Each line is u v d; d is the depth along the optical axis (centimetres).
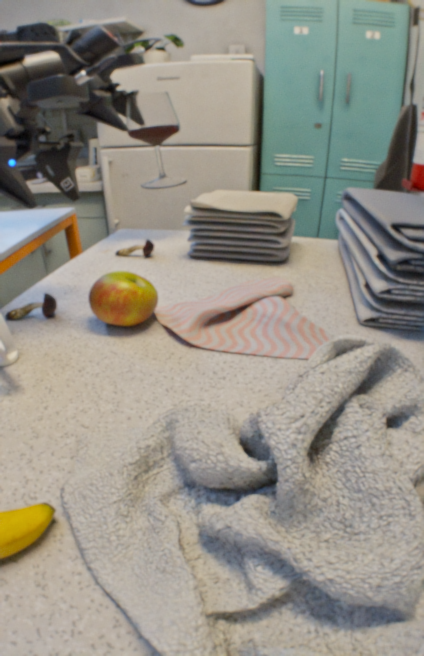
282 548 16.1
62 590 17.7
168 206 145.0
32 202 35.3
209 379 35.3
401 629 14.0
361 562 15.1
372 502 17.7
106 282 40.0
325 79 116.7
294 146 137.1
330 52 109.0
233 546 19.6
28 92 30.2
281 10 100.5
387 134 126.0
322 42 106.9
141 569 18.4
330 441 21.1
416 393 24.0
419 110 100.7
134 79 112.9
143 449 24.1
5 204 163.3
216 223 59.0
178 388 34.2
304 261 62.2
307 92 121.5
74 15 140.5
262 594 16.0
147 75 111.4
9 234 69.1
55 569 18.9
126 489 22.1
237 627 15.6
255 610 16.5
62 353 39.0
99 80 53.0
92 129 184.6
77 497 22.1
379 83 113.3
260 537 16.9
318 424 19.4
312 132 131.9
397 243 39.5
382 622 15.0
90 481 22.6
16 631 15.1
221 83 110.0
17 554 19.6
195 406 25.9
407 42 102.4
